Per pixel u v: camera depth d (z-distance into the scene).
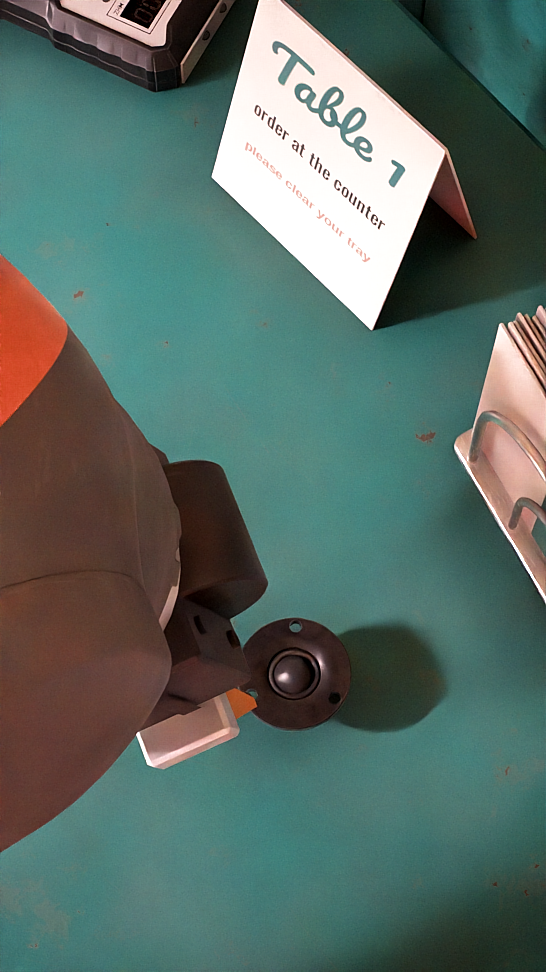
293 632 0.867
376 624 0.895
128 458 0.510
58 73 0.975
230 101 0.971
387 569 0.903
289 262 0.946
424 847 0.866
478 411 0.890
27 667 0.452
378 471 0.916
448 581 0.901
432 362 0.931
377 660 0.890
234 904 0.859
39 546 0.465
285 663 0.863
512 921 0.857
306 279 0.943
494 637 0.893
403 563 0.903
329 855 0.865
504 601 0.898
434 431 0.921
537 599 0.898
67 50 0.974
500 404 0.855
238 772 0.876
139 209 0.954
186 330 0.936
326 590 0.900
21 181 0.958
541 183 0.958
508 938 0.855
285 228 0.938
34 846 0.866
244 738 0.880
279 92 0.881
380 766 0.877
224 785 0.874
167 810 0.871
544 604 0.898
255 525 0.908
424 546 0.906
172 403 0.925
